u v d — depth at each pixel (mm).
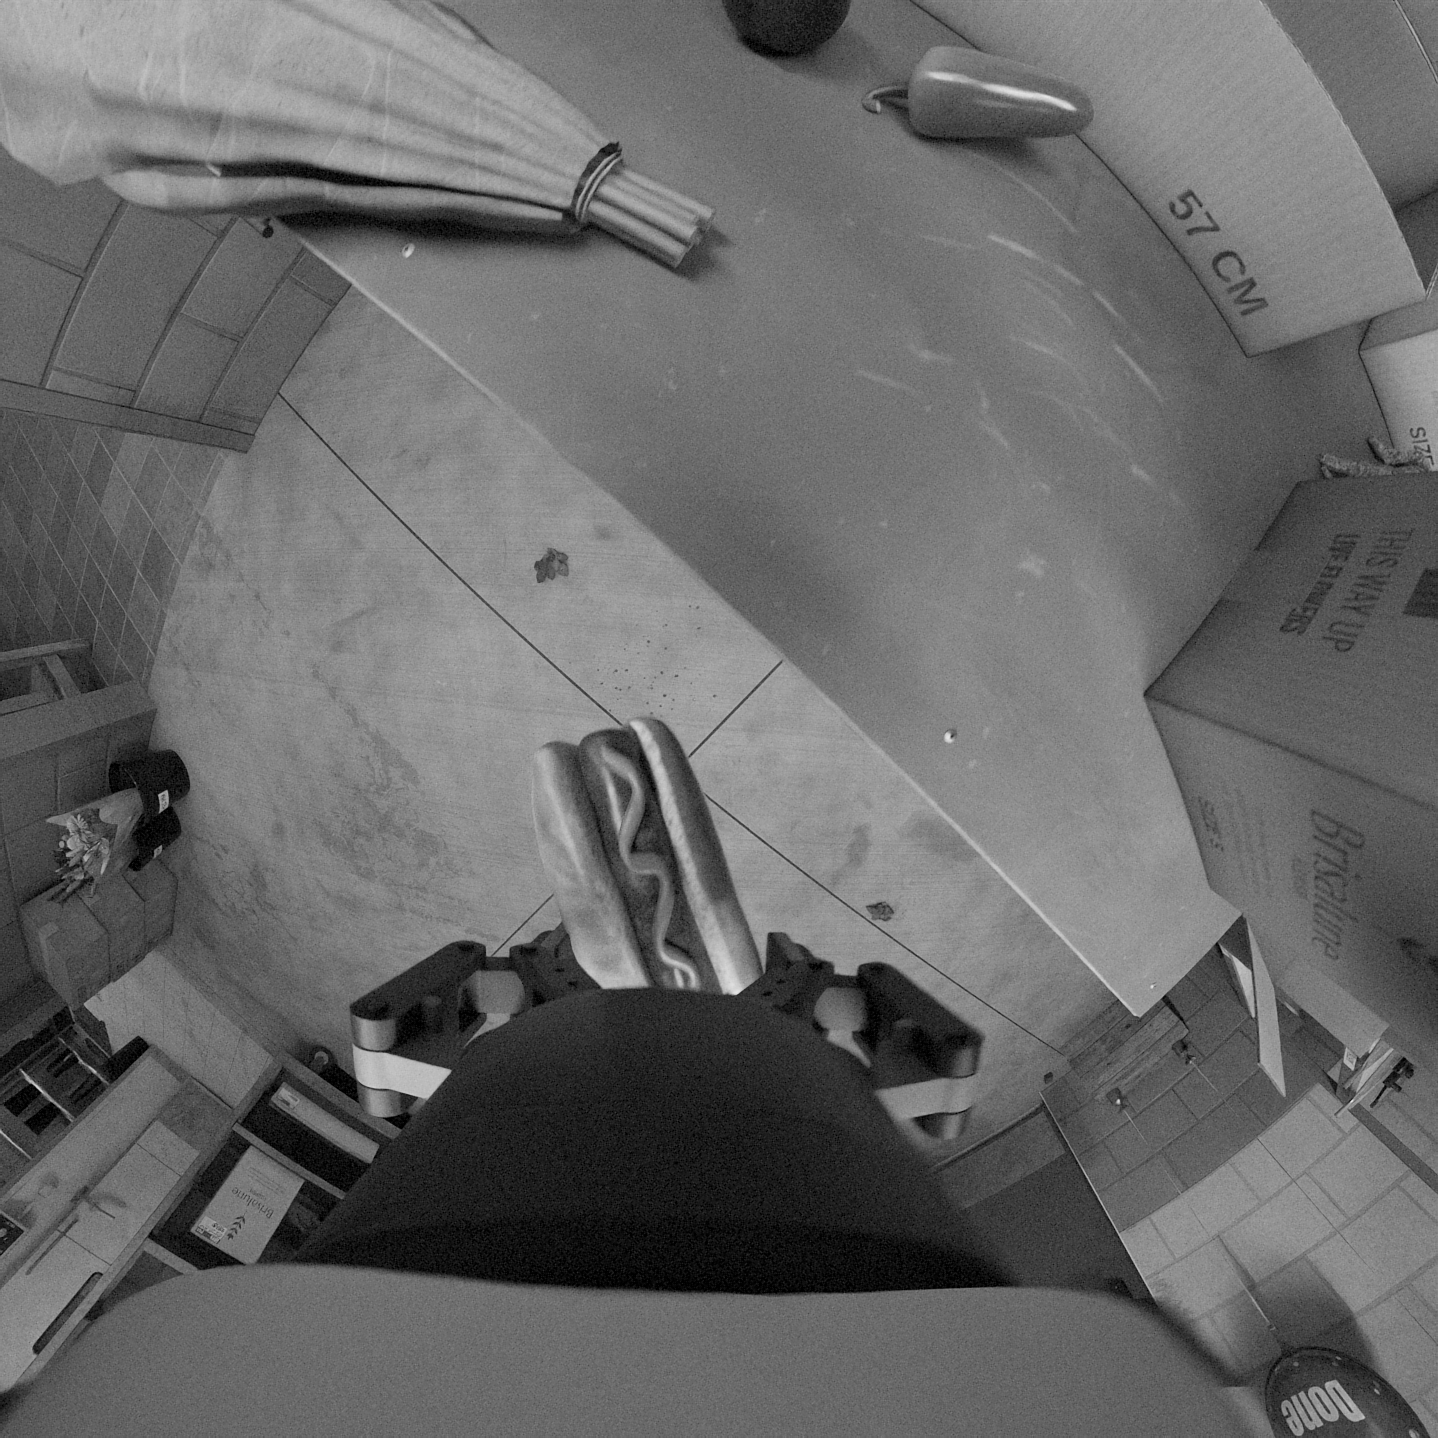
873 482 185
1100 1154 1220
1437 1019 69
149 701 1063
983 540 192
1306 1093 758
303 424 920
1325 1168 551
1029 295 163
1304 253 94
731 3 98
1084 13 75
